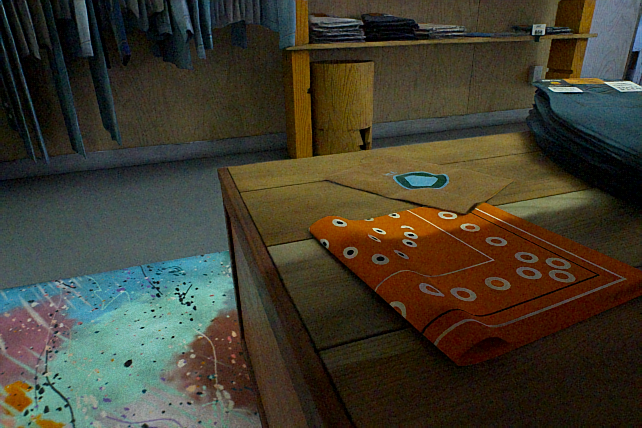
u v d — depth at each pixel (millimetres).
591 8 2499
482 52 2775
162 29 1796
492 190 635
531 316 360
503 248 472
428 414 274
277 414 563
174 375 871
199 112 2333
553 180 680
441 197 600
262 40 2302
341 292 404
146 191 1918
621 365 309
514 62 2885
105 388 844
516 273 424
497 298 385
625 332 342
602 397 283
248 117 2431
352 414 276
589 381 296
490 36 2340
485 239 493
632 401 280
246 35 2136
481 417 271
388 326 356
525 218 548
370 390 294
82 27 1589
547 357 319
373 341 340
